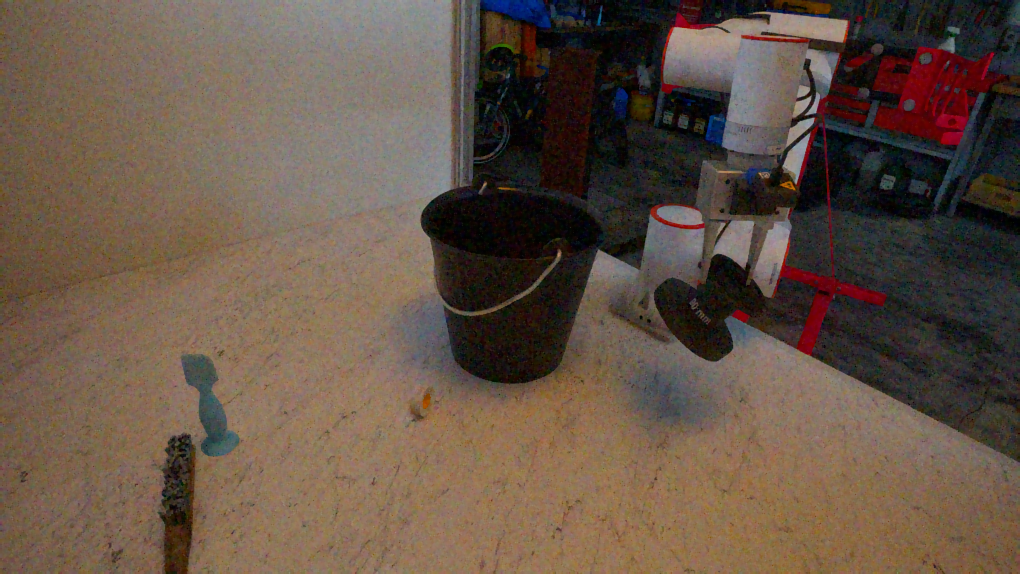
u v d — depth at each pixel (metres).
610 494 0.808
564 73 2.921
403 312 1.178
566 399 0.976
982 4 3.786
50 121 1.065
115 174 1.173
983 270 3.276
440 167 1.708
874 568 0.723
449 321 0.994
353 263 1.345
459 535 0.738
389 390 0.972
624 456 0.871
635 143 5.104
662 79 0.847
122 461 0.807
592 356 1.084
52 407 0.889
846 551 0.743
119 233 1.223
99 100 1.102
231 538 0.714
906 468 0.875
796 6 4.358
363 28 1.385
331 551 0.708
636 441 0.899
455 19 1.536
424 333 1.119
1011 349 2.574
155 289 1.202
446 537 0.735
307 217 1.497
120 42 1.086
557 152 3.126
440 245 0.890
